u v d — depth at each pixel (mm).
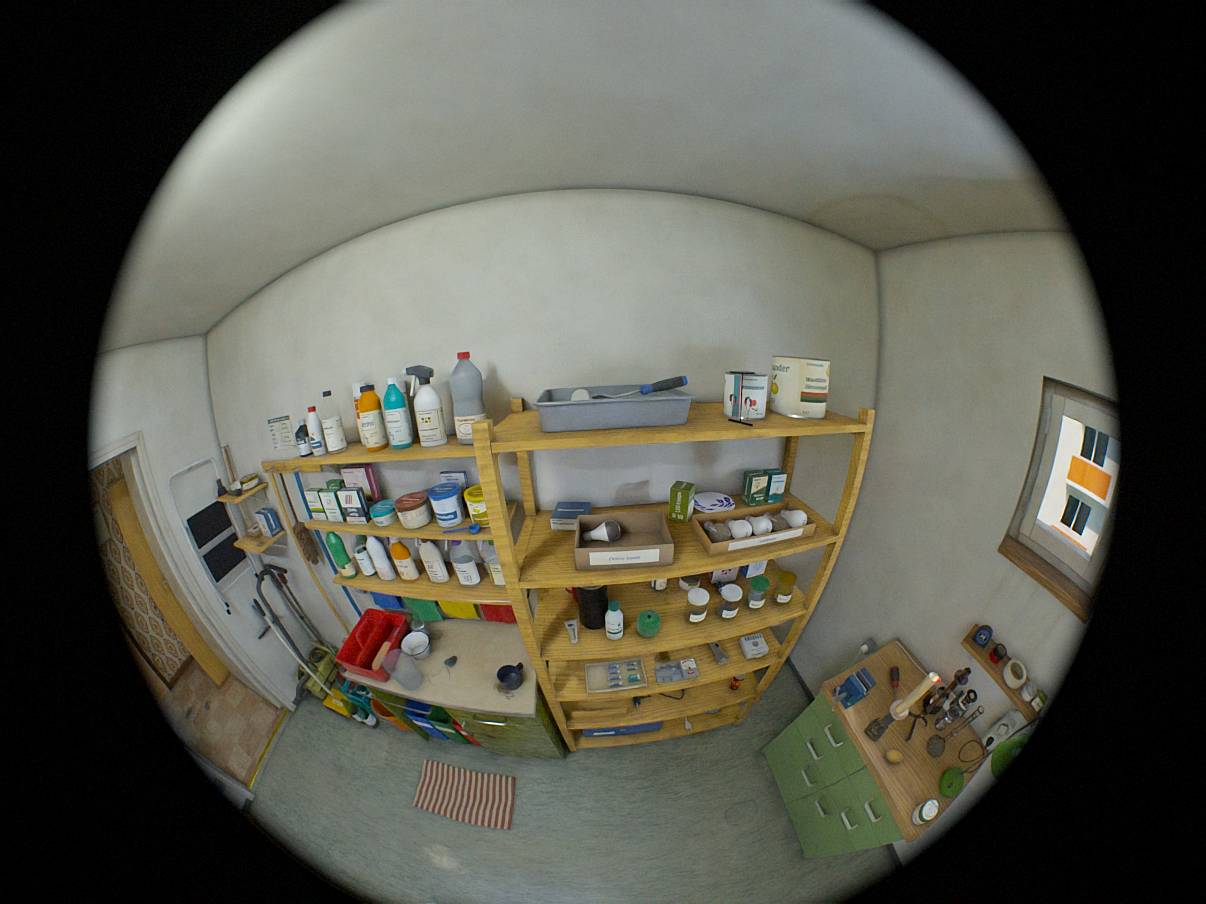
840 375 920
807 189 525
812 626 1313
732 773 834
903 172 258
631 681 903
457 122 314
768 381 910
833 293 821
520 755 951
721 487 1014
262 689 601
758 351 877
